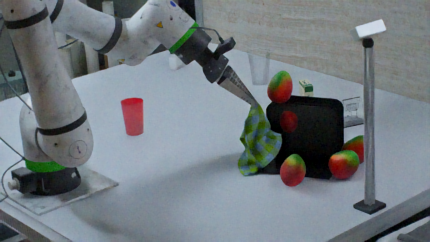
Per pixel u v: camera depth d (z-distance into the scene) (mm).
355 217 2480
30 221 2581
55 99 2431
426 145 2867
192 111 3247
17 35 2361
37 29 2358
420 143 2883
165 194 2677
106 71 3694
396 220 2561
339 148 2779
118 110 3300
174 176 2782
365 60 2377
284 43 3624
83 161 2519
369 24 2342
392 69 3260
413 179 2661
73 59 4400
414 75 3195
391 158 2799
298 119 2746
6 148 3053
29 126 2602
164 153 2938
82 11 2614
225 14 3830
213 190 2681
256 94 3358
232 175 2763
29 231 2565
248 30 3755
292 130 2761
